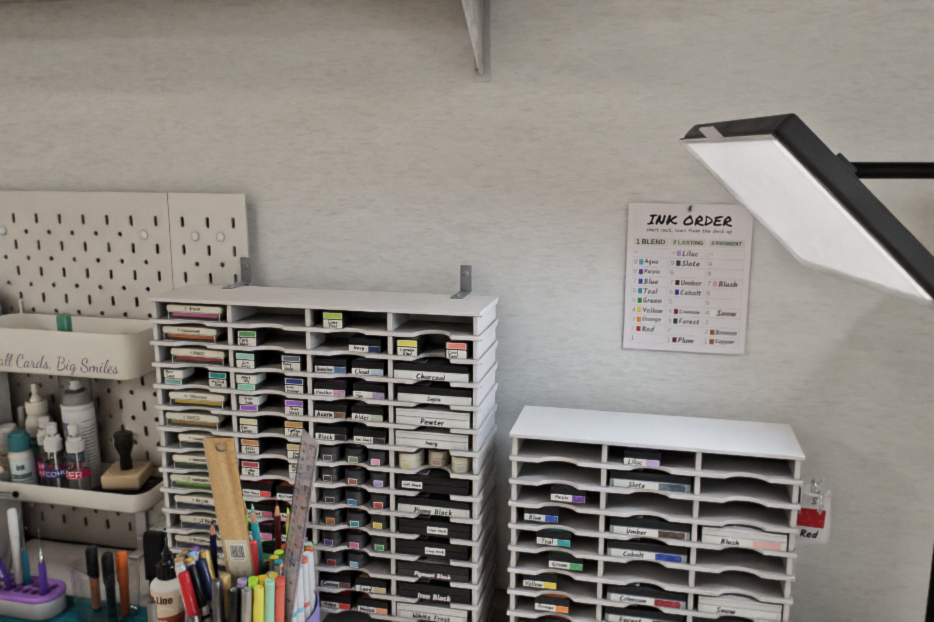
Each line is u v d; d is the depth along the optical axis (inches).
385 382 40.80
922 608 42.63
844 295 40.75
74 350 45.69
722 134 30.33
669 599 38.89
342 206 45.77
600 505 38.82
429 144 44.05
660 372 43.47
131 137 47.90
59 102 48.54
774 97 39.85
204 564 38.56
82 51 47.62
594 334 43.89
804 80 39.42
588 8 41.02
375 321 41.91
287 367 41.25
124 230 48.01
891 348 40.70
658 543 38.71
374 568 42.54
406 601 41.87
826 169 25.25
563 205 43.04
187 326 42.39
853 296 40.67
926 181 39.03
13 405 52.02
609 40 41.07
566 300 43.90
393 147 44.52
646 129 41.44
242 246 46.51
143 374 46.09
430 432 40.19
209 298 41.75
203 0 45.43
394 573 41.92
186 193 46.70
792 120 24.99
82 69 47.82
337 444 41.97
